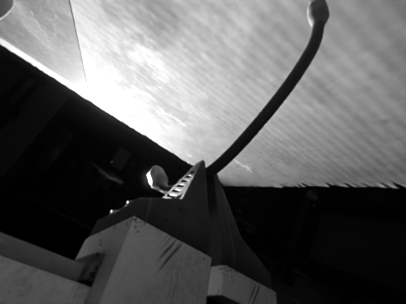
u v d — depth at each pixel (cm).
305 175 43.1
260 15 20.3
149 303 6.8
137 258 7.1
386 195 151.0
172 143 65.8
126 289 6.5
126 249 6.9
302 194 264.1
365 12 16.4
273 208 207.4
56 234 616.3
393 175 30.7
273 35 21.4
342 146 30.6
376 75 20.0
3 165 361.9
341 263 189.5
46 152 842.2
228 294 9.0
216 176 14.2
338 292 164.8
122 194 931.4
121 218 8.3
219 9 21.7
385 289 104.5
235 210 257.5
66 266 7.0
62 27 38.2
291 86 12.5
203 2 21.9
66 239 620.5
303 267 145.1
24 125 379.6
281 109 30.0
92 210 876.5
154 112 51.9
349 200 192.0
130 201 9.0
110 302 6.1
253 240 199.8
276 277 235.8
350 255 187.1
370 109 23.3
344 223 206.8
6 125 380.8
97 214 888.0
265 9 19.6
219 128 43.3
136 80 42.5
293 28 19.9
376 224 183.7
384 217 169.5
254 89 29.1
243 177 61.8
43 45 48.5
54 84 404.5
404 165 28.1
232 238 11.2
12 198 706.2
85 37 37.9
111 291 6.2
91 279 6.9
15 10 40.9
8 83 390.1
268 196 246.6
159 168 19.6
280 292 222.2
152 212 8.4
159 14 25.8
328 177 39.6
